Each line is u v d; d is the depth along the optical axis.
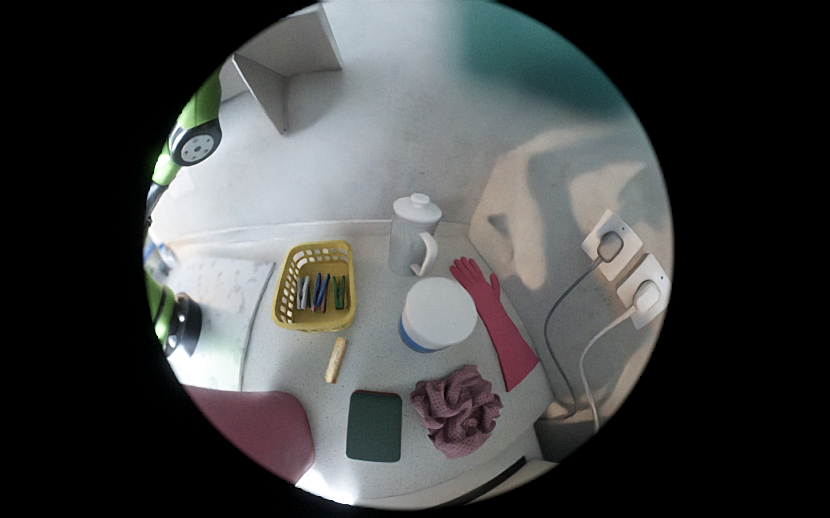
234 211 0.223
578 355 0.111
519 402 0.125
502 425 0.095
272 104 0.099
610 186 0.076
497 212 0.363
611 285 0.085
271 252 0.287
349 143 0.239
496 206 0.364
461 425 0.095
